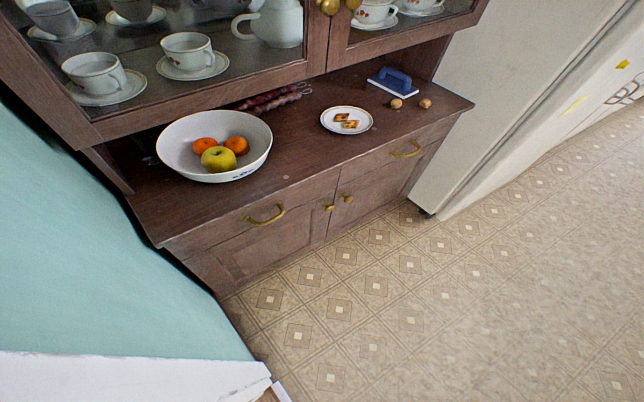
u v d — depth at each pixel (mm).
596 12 646
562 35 711
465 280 1369
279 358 1160
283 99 896
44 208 306
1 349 150
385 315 1268
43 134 491
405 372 1138
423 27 699
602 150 1927
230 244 844
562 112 870
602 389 1114
